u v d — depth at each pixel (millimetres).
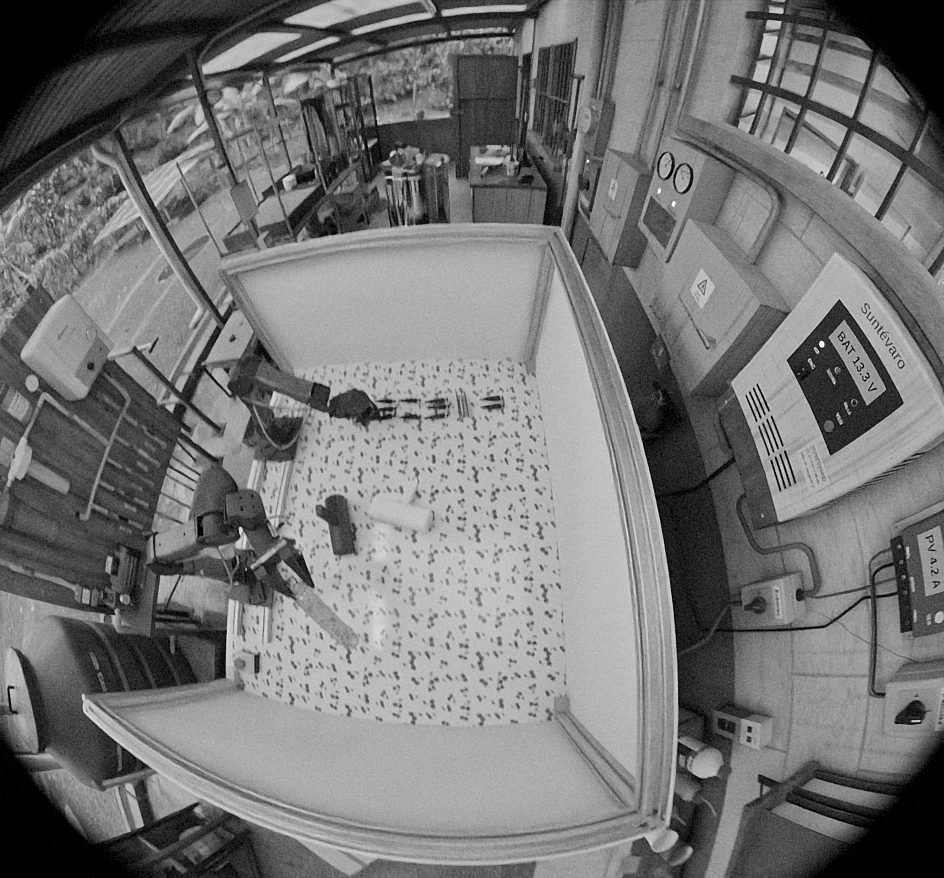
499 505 1041
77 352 626
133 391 1103
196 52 476
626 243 1010
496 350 1293
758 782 257
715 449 737
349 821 220
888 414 189
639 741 285
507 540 986
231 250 1849
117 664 597
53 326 485
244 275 865
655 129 723
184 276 1816
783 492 391
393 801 321
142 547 975
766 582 439
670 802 204
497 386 1267
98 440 879
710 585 696
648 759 251
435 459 1119
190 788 174
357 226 3362
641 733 289
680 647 766
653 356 1060
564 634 836
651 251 976
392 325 1152
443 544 980
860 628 223
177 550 477
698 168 507
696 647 690
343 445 1145
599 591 613
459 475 1091
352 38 1554
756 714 379
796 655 347
